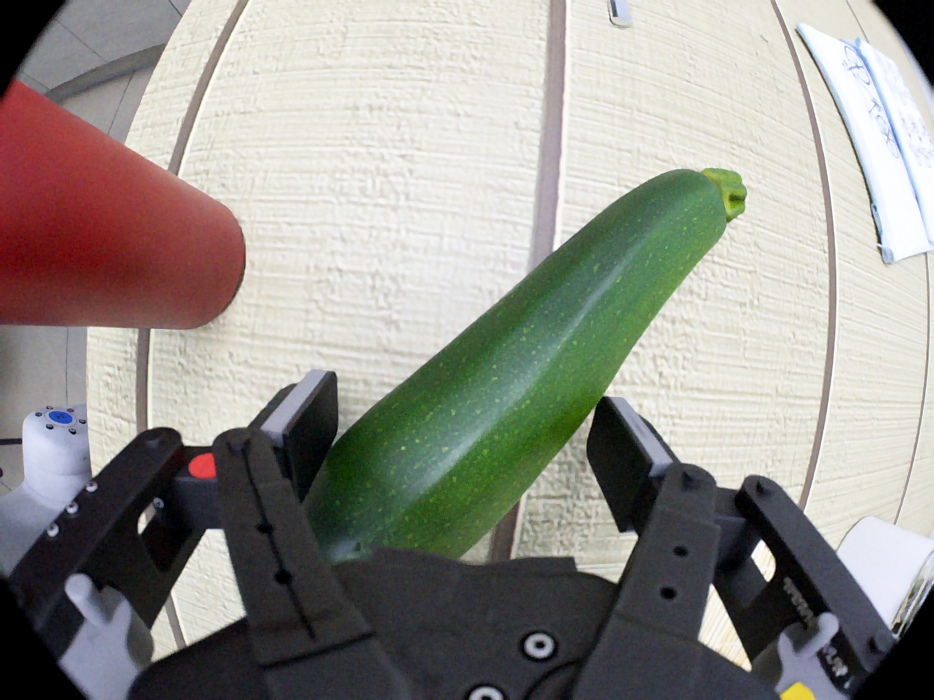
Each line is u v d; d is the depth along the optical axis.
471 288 0.144
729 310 0.149
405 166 0.142
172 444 0.063
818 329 0.152
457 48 0.143
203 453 0.070
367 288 0.142
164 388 0.138
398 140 0.142
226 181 0.139
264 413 0.089
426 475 0.092
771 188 0.151
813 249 0.152
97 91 0.781
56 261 0.051
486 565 0.053
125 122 0.794
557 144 0.145
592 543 0.147
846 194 0.155
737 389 0.150
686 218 0.110
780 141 0.152
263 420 0.086
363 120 0.142
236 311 0.139
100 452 0.135
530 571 0.052
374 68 0.142
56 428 0.218
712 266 0.149
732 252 0.149
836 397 0.154
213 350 0.139
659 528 0.052
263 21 0.138
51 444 0.204
